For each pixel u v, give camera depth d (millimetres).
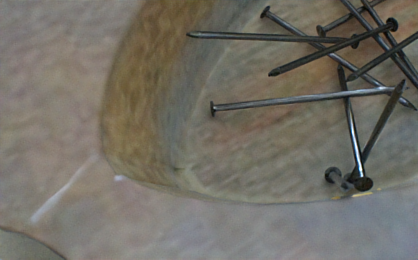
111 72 323
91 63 323
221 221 289
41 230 286
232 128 389
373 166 379
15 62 323
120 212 290
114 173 299
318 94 374
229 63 407
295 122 391
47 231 286
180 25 369
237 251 283
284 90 401
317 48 405
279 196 371
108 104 320
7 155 301
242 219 290
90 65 322
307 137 387
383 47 396
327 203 293
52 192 294
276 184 374
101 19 334
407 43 394
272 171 378
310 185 374
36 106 312
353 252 283
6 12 335
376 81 395
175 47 369
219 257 282
